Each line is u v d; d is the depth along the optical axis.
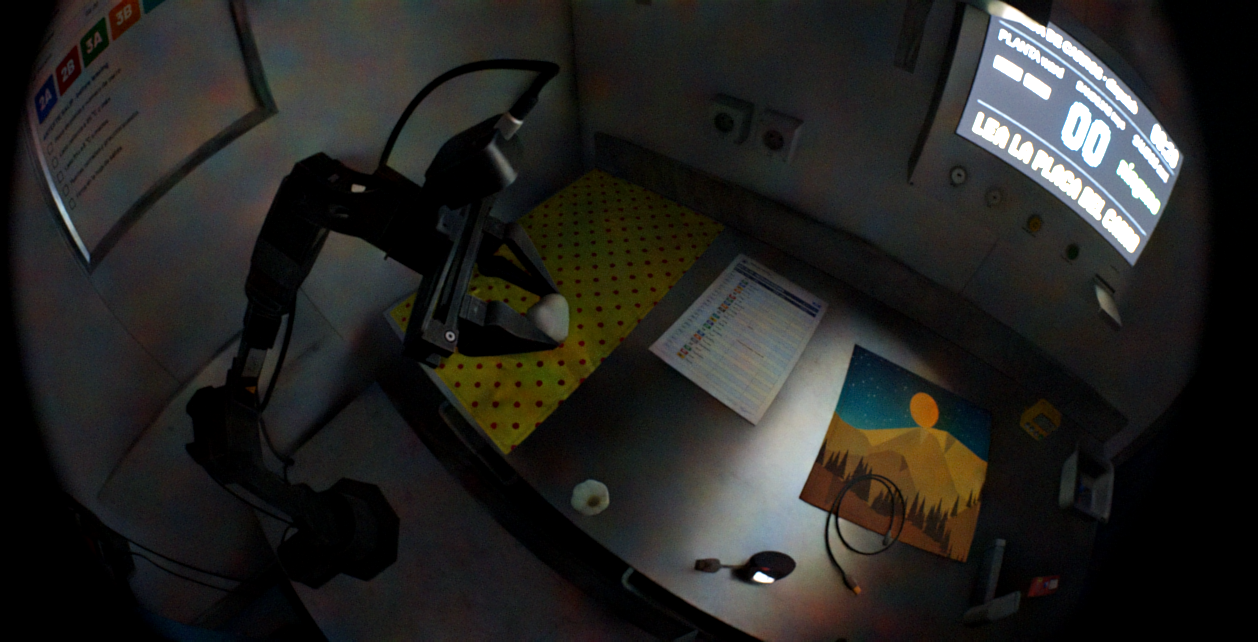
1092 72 0.133
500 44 0.686
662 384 0.545
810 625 0.250
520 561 0.452
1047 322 0.363
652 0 0.643
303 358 0.572
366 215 0.197
